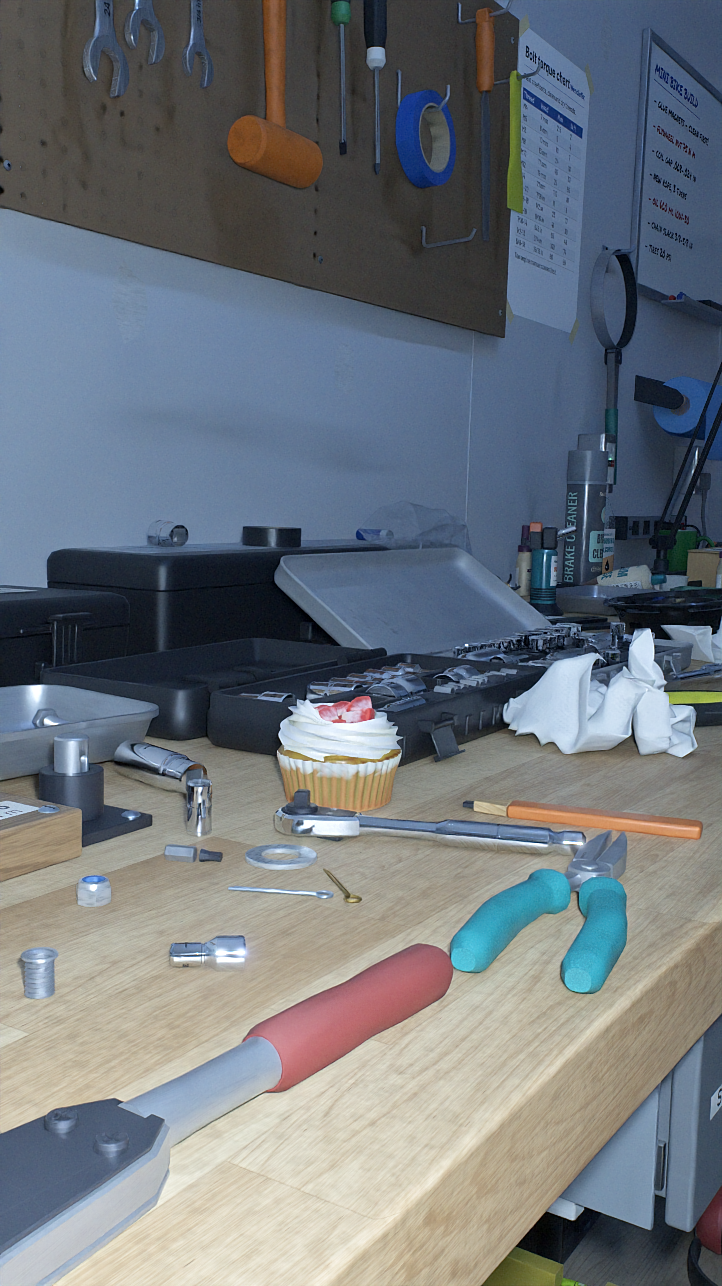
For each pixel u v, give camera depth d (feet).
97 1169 0.901
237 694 2.635
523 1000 1.341
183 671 3.216
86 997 1.319
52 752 2.210
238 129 4.258
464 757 2.550
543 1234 4.454
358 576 3.917
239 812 2.074
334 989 1.202
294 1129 1.061
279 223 4.743
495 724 2.764
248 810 2.088
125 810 1.992
